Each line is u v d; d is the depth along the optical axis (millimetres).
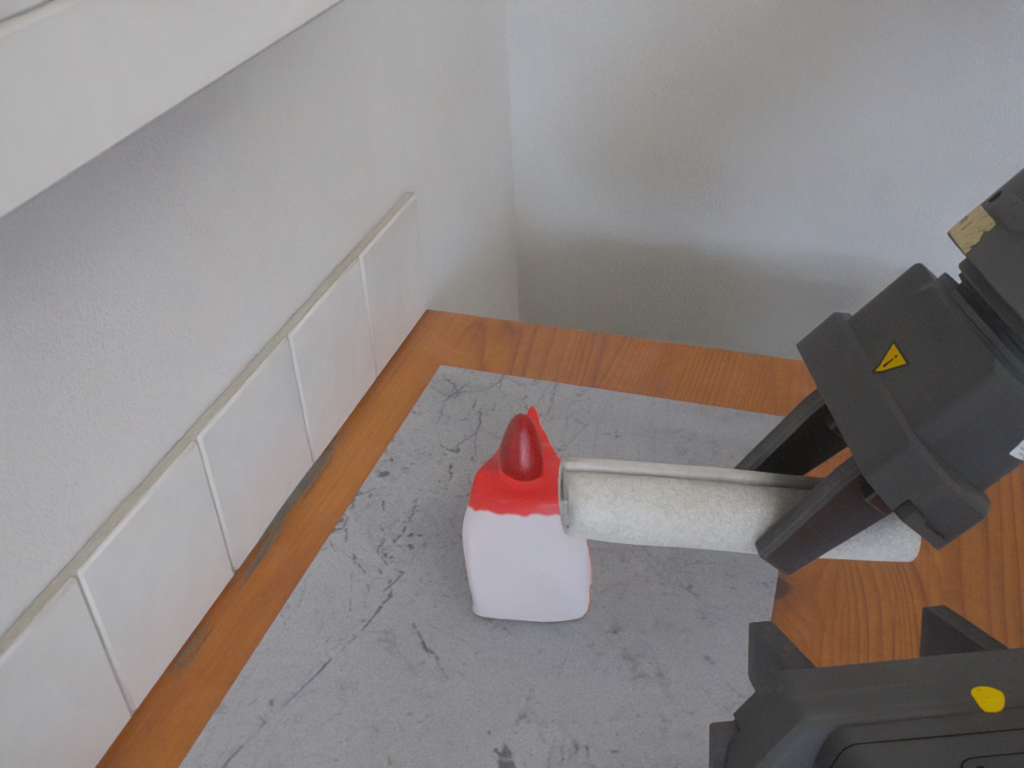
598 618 553
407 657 536
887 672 267
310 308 634
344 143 660
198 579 551
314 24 601
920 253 935
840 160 909
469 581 549
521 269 1073
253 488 594
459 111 848
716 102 913
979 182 883
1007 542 590
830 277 975
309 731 501
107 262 457
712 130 929
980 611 549
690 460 658
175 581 530
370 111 689
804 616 551
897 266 948
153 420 508
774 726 255
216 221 535
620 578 577
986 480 398
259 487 600
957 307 392
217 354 554
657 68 912
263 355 592
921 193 904
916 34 832
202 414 549
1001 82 833
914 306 420
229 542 577
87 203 439
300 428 639
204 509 547
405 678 525
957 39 825
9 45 189
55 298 429
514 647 539
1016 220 373
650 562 586
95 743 483
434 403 717
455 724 502
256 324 589
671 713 502
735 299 1018
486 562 544
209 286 538
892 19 831
